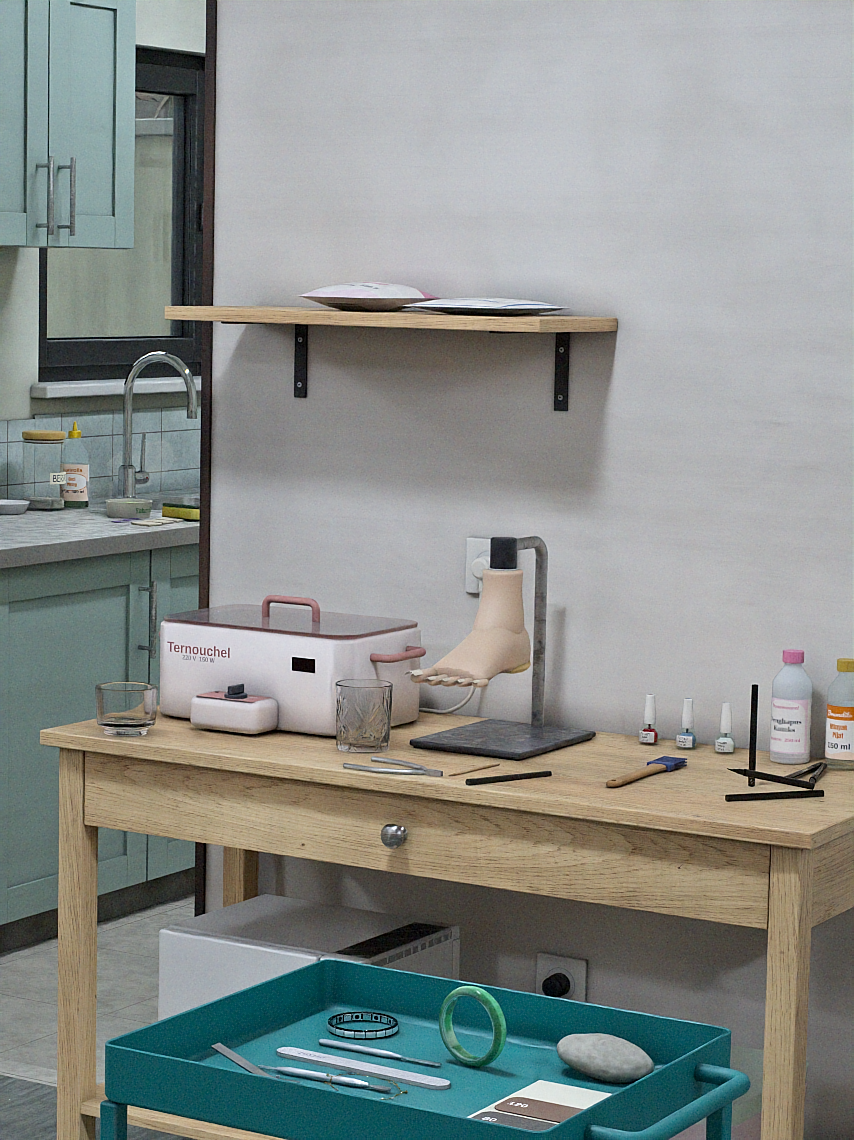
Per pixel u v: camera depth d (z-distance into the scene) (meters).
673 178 3.925
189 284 7.061
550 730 3.981
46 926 5.778
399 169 4.157
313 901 4.352
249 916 4.082
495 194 4.076
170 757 3.843
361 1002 2.562
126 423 6.587
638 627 4.014
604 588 4.037
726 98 3.872
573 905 4.109
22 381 6.404
